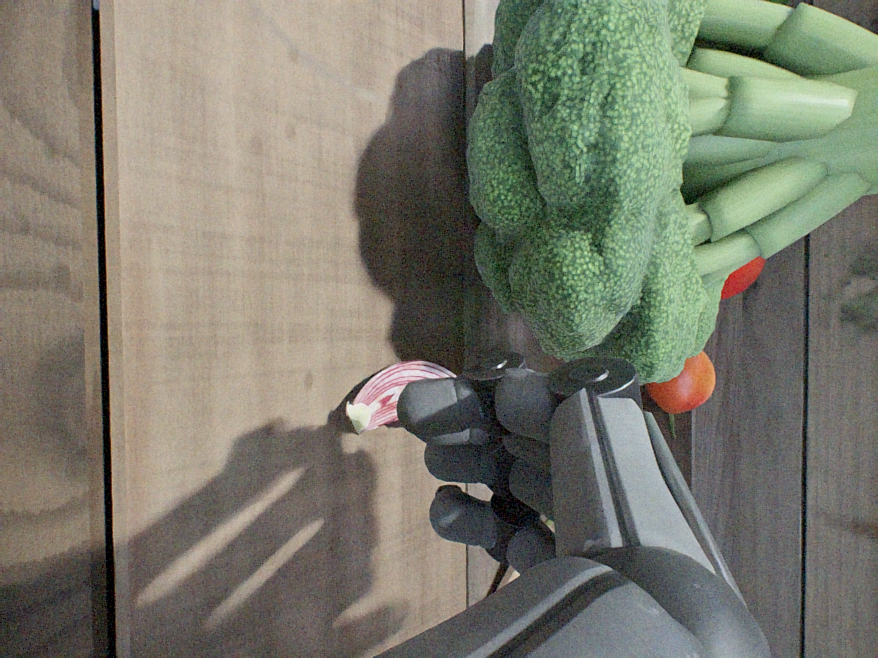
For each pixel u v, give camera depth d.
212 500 0.125
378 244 0.160
